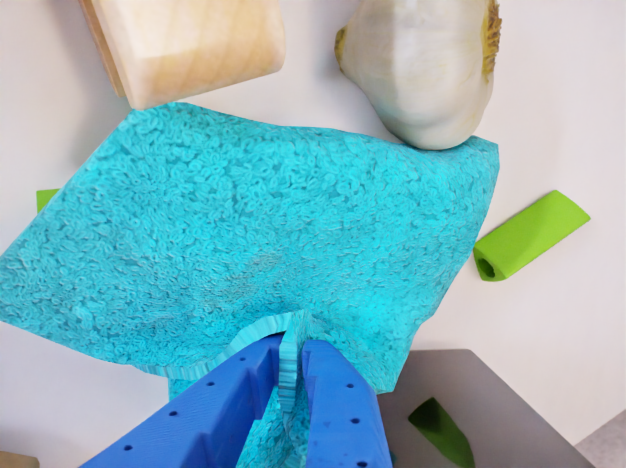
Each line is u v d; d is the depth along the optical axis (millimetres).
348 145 108
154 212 98
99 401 137
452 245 128
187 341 127
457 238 127
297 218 107
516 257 173
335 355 110
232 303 123
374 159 111
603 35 176
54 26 107
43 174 114
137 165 92
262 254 111
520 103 169
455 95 108
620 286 229
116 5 67
